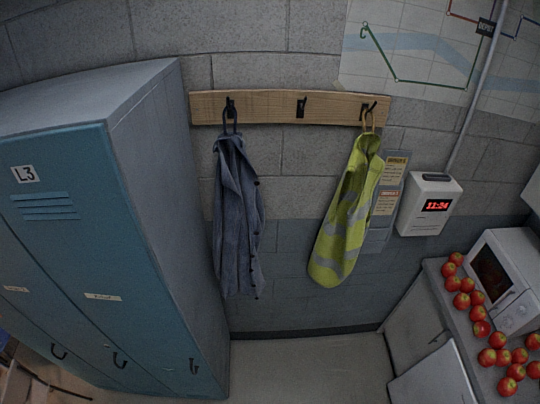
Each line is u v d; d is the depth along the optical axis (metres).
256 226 0.866
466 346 0.897
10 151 0.303
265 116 0.738
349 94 0.694
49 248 0.452
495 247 0.971
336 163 0.875
